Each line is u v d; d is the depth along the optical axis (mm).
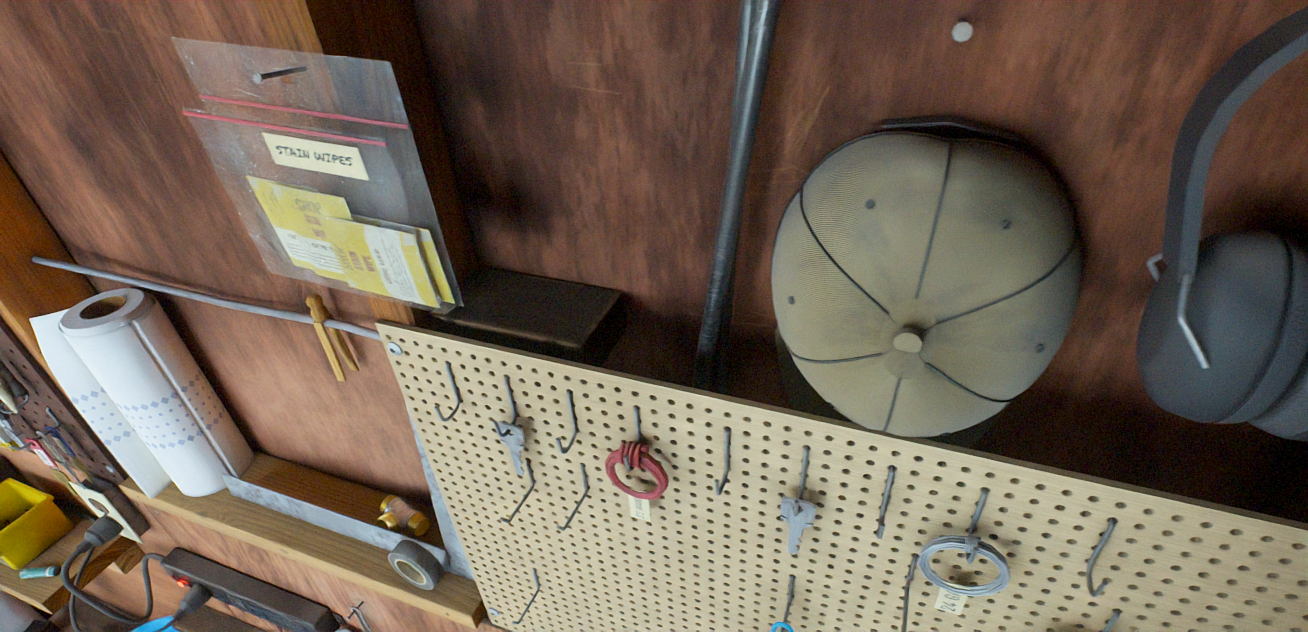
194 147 598
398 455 793
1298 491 387
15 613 1348
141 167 644
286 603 906
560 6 399
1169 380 309
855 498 416
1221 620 368
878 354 339
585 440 483
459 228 519
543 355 451
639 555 547
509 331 477
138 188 667
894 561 440
